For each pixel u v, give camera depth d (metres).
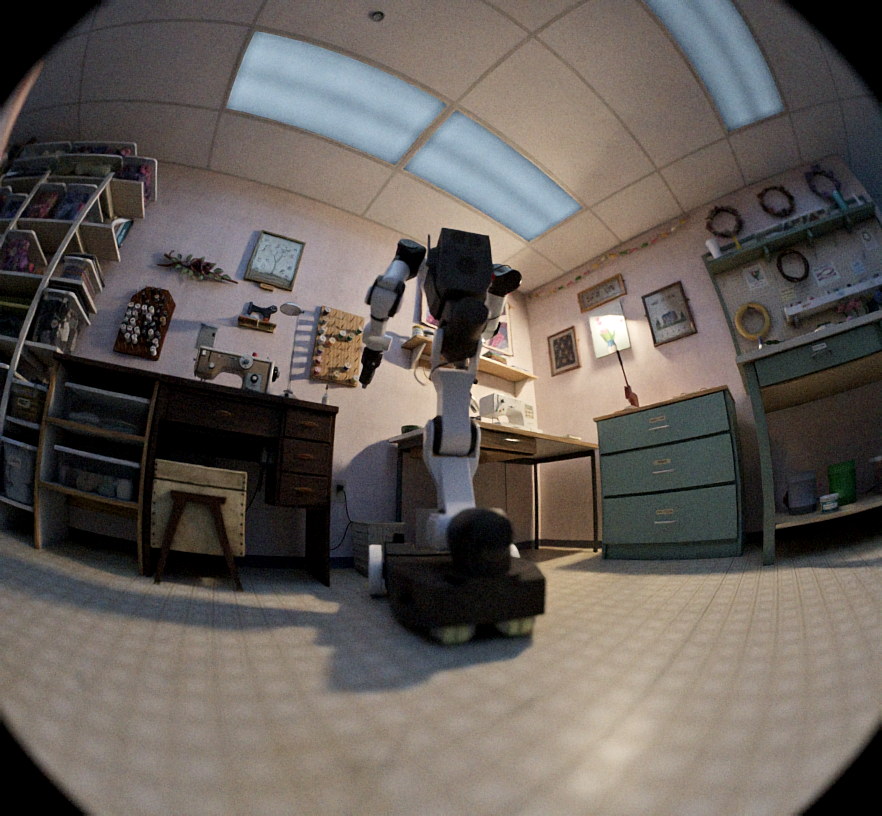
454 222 2.256
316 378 1.762
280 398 1.254
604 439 1.864
